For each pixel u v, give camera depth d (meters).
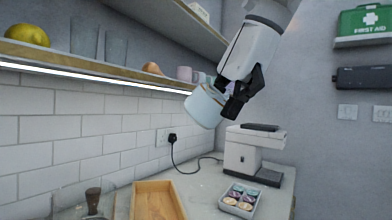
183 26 0.745
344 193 0.961
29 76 0.442
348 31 0.888
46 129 0.479
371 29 0.837
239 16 1.321
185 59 1.027
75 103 0.537
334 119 0.995
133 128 0.730
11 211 0.424
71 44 0.529
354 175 0.939
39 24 0.461
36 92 0.456
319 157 1.030
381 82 0.849
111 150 0.651
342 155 0.971
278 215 0.573
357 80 0.901
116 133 0.664
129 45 0.702
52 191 0.499
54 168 0.500
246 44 0.287
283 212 0.592
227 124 1.362
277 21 0.274
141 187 0.648
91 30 0.575
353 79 0.910
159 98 0.848
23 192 0.444
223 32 1.393
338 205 0.974
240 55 0.292
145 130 0.786
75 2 0.530
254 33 0.279
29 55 0.279
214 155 1.242
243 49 0.290
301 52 1.092
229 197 0.627
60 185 0.515
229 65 0.315
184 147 1.054
